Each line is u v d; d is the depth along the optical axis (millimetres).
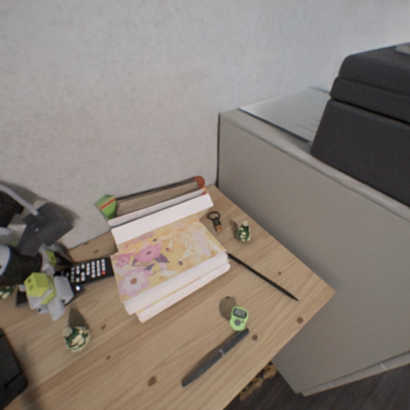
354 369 553
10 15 276
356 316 471
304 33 591
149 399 332
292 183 460
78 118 390
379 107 292
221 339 390
